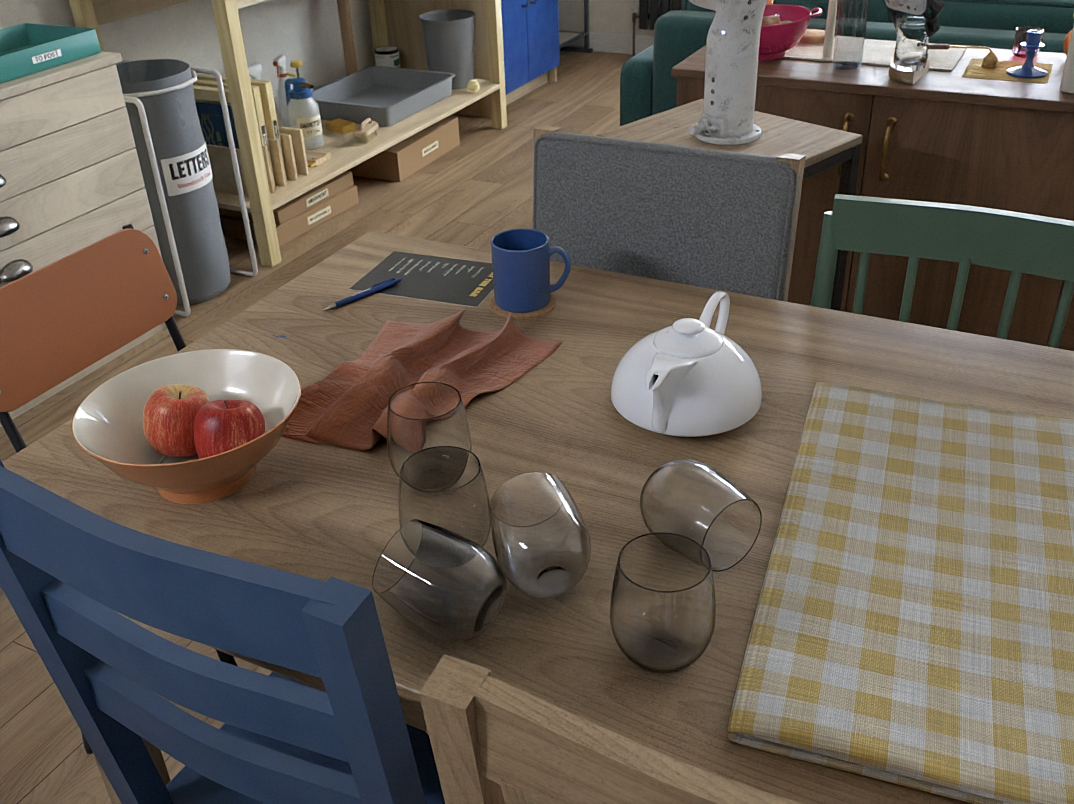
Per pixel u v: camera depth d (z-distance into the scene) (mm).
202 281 3281
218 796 1174
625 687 896
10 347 1503
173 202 3130
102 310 1632
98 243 1628
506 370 1362
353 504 1131
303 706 806
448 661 696
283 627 739
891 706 846
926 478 1112
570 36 5750
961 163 2325
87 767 1786
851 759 806
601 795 649
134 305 1682
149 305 1706
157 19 3758
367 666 730
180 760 963
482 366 1367
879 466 1131
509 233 1506
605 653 931
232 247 3696
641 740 848
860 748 806
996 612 942
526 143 4561
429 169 4320
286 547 1073
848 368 1337
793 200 1530
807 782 808
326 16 4569
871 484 1106
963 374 1314
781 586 973
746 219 1560
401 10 4835
